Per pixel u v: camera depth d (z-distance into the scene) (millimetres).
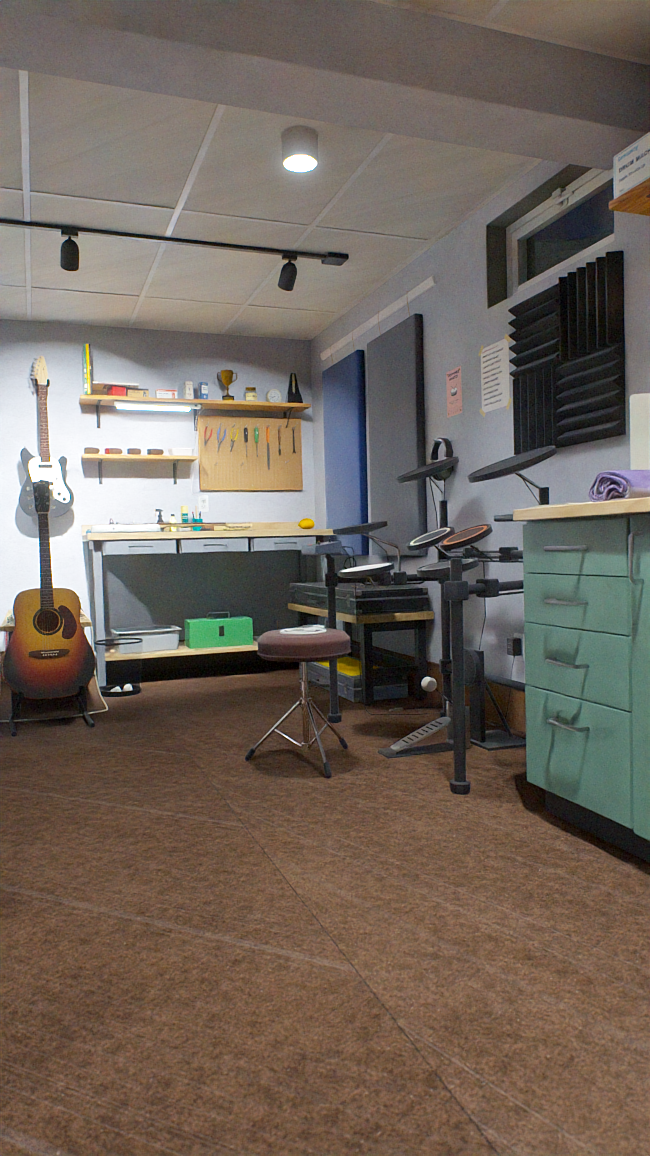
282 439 5488
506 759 2865
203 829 2230
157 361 5205
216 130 2754
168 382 5233
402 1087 1149
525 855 1985
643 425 2175
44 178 3076
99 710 3947
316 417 5510
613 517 1922
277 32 2027
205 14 1963
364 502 4705
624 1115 1082
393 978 1438
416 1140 1046
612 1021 1293
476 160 3020
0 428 4886
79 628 3628
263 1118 1094
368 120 2323
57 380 4994
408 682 4268
